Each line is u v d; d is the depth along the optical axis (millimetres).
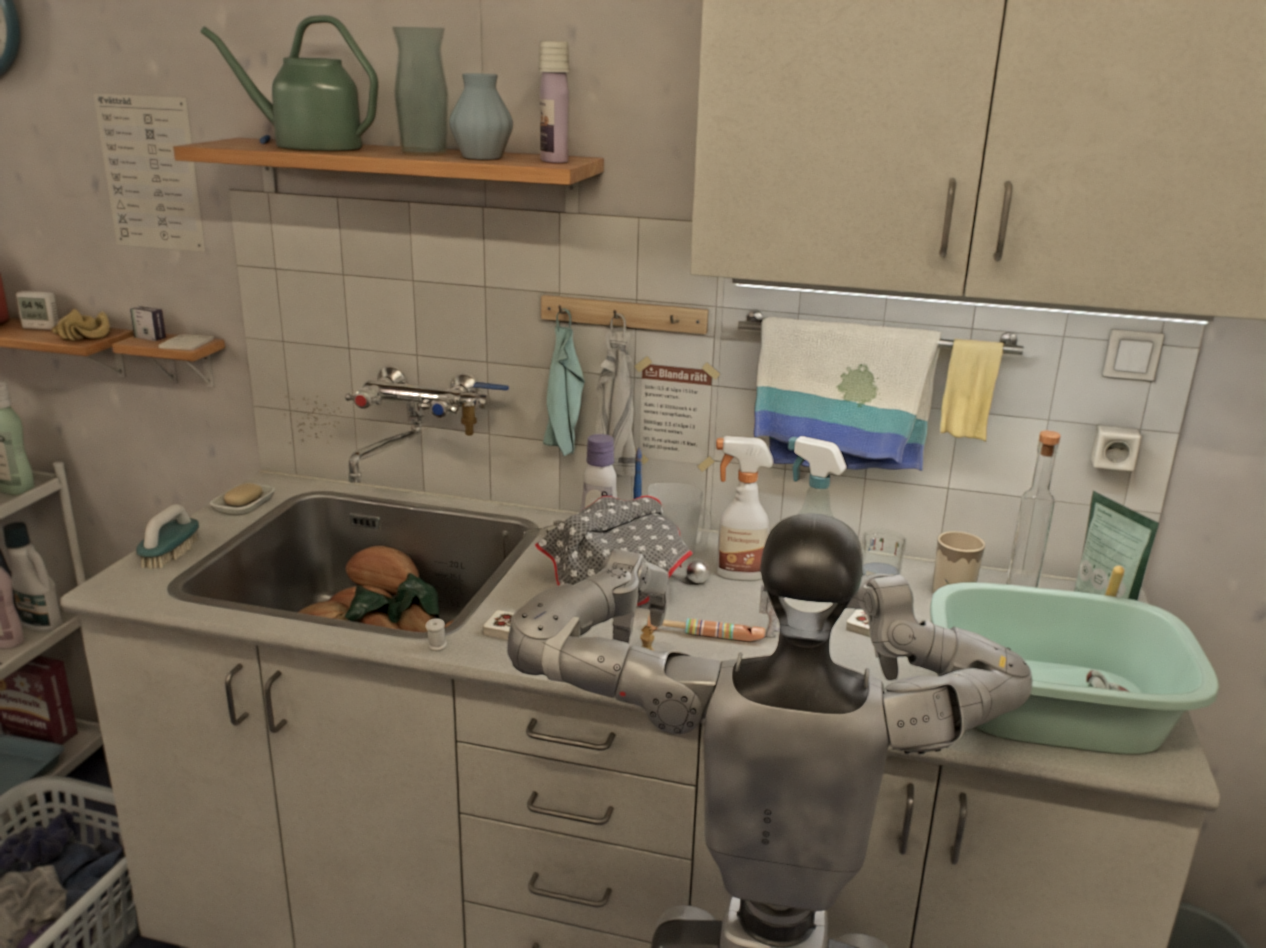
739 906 1375
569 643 1272
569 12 1848
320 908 1979
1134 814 1488
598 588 1351
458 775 1777
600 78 1875
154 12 2040
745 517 1896
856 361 1861
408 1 1911
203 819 1972
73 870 2278
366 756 1812
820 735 1186
